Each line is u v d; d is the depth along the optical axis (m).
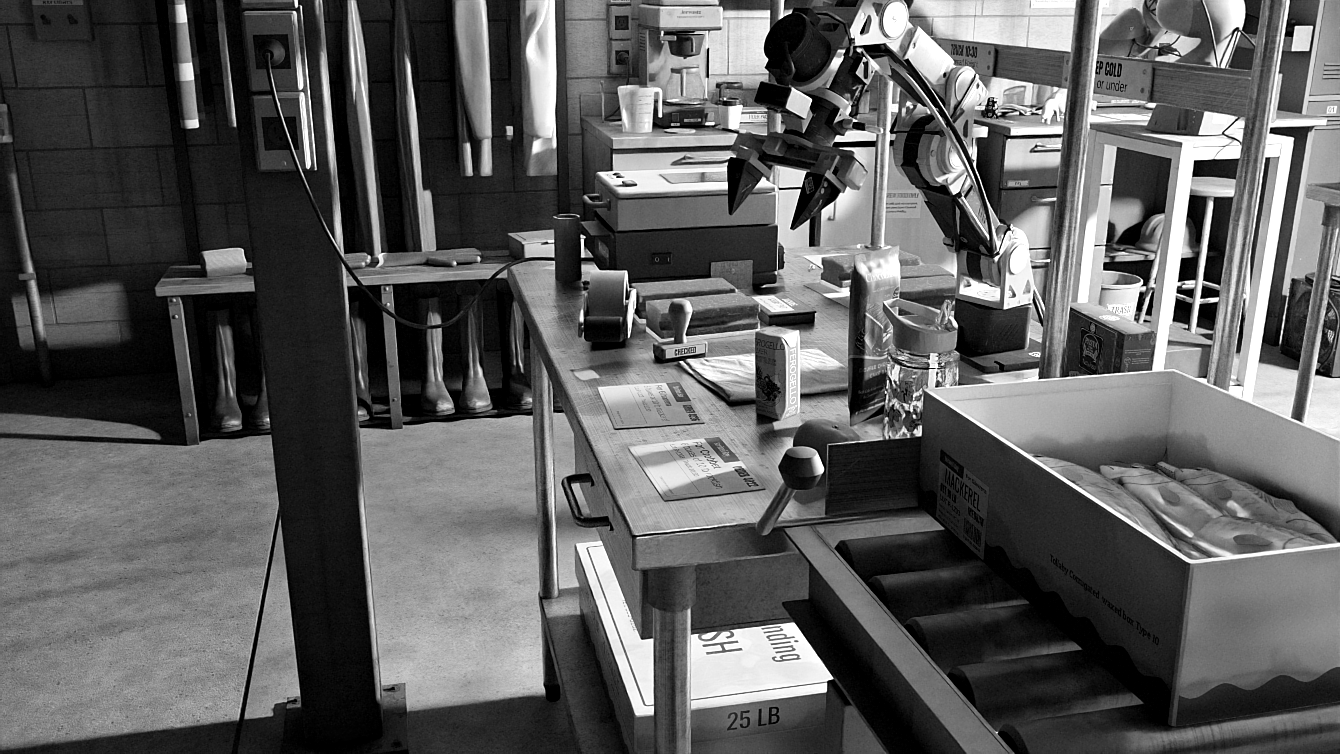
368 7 4.162
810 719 1.771
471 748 2.250
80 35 3.939
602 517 1.380
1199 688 0.767
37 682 2.462
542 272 2.089
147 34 4.033
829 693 0.994
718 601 1.264
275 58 1.748
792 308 1.789
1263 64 1.233
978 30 4.684
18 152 4.054
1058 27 4.754
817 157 1.266
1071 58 1.192
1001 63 1.809
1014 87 4.790
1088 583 0.854
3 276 4.162
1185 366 3.815
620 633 1.915
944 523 1.079
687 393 1.482
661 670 1.198
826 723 1.007
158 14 3.995
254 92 1.854
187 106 3.700
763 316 1.779
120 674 2.490
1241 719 0.793
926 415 1.101
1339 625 0.780
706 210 1.915
